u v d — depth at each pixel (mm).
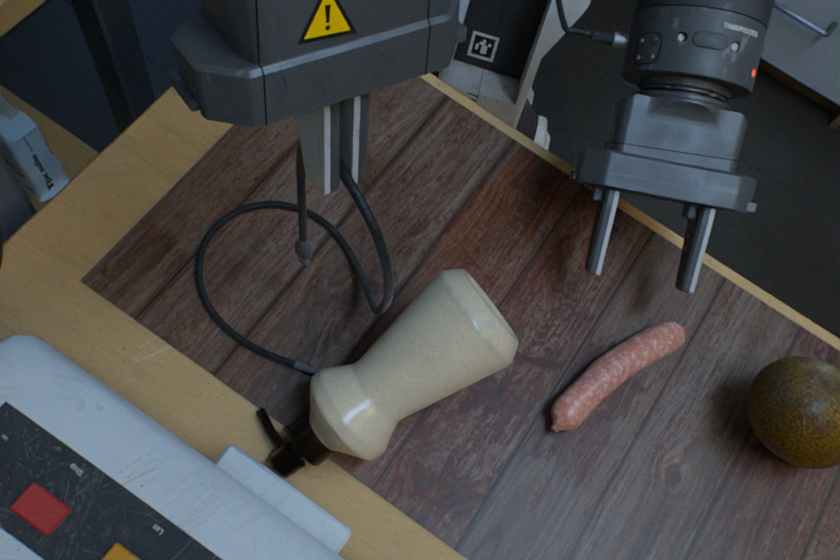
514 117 958
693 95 552
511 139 681
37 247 588
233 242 610
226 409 565
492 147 675
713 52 538
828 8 1666
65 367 487
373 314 605
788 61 1806
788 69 1821
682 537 578
